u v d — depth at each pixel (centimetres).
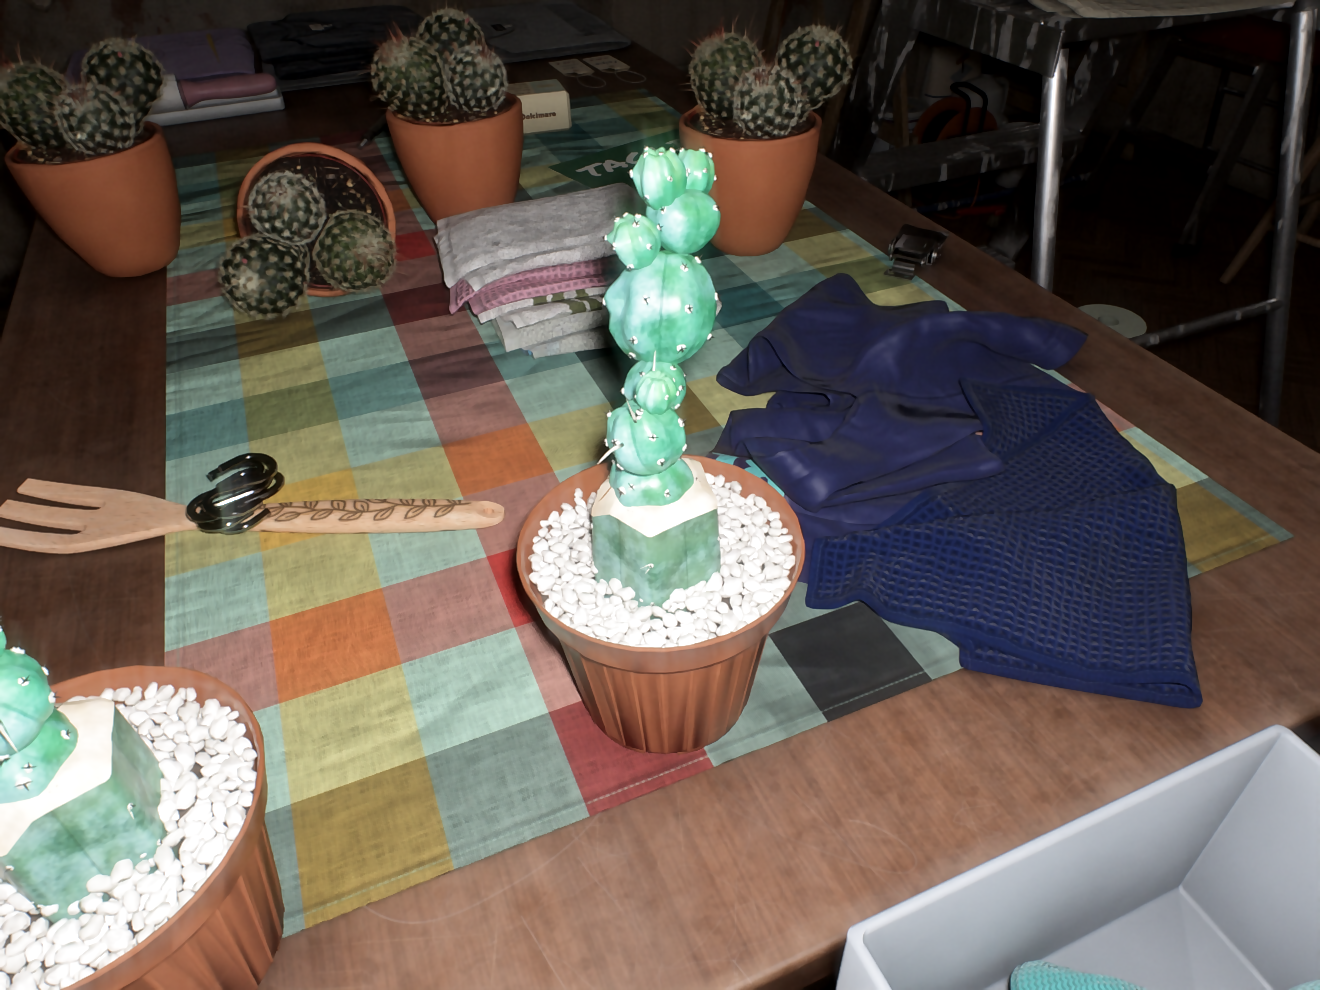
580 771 40.3
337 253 68.7
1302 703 42.4
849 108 111.1
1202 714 42.1
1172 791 28.0
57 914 26.7
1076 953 33.5
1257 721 41.7
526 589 35.6
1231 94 275.8
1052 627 45.2
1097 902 32.0
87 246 76.0
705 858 37.2
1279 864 30.6
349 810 39.1
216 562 51.4
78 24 215.9
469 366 67.2
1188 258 245.3
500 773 40.3
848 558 48.7
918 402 59.6
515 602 48.4
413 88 75.6
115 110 72.2
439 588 49.4
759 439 53.9
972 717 42.2
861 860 36.9
